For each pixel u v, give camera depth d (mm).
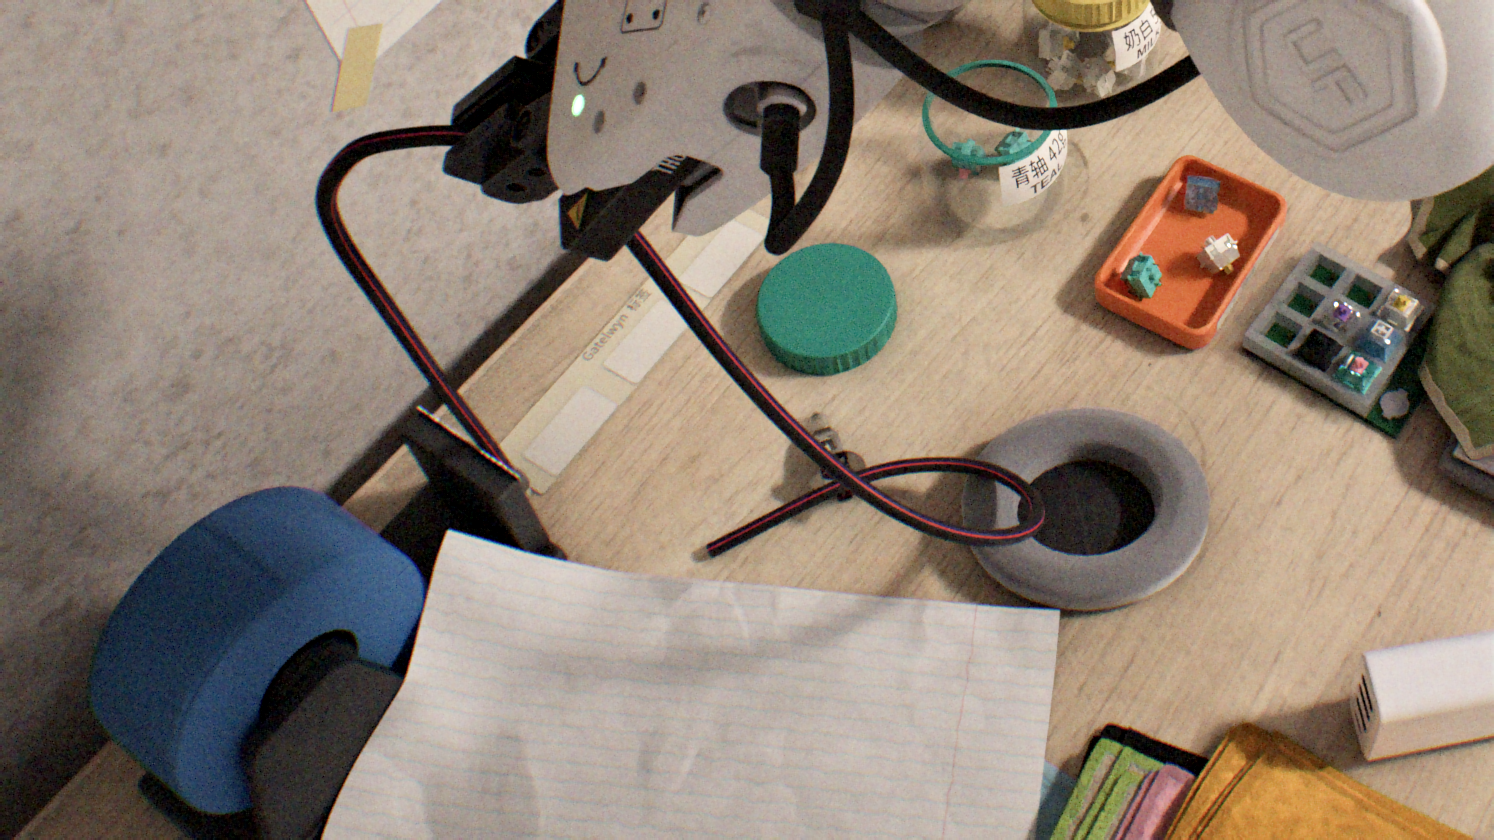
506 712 651
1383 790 633
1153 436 712
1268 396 748
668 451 729
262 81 631
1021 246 802
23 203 560
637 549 699
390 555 605
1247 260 777
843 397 747
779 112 386
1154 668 665
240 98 625
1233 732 645
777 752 641
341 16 652
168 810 615
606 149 406
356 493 715
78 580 645
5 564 611
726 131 399
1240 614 680
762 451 730
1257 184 806
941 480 721
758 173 415
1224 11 319
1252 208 812
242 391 684
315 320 706
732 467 724
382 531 691
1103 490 715
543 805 628
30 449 602
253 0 612
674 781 634
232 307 662
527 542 673
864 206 818
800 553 698
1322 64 307
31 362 588
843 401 746
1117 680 662
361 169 695
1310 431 736
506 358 760
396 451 729
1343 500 714
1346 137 312
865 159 837
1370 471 723
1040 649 668
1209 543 701
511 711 652
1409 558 696
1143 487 716
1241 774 618
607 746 643
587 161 411
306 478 739
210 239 638
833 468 589
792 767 638
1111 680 662
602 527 705
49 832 619
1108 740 635
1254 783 612
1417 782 635
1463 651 618
